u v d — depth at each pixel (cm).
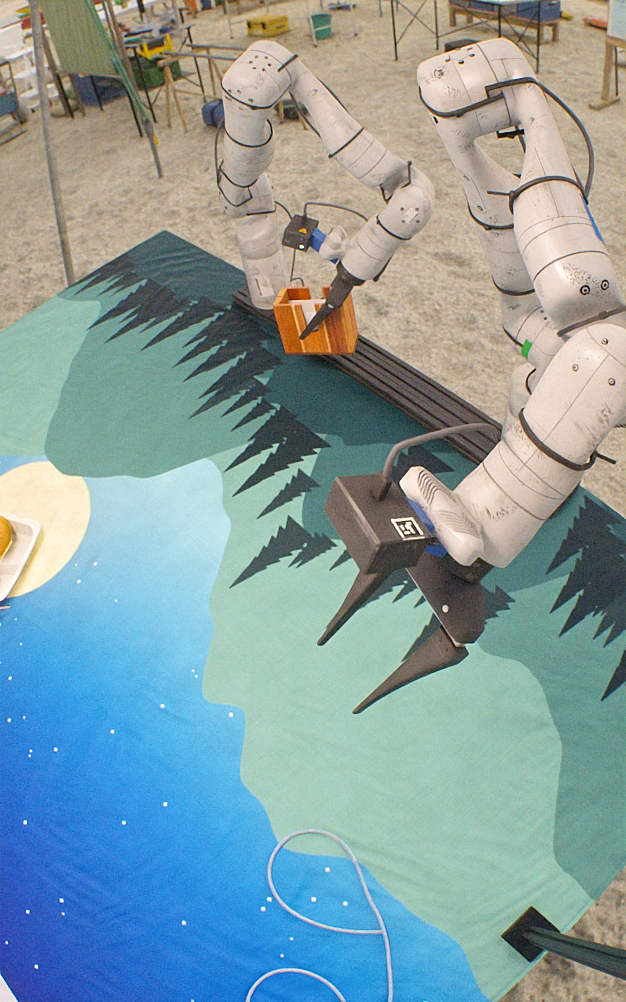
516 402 91.5
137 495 118.4
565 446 42.4
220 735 90.2
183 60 576.4
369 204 310.4
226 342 140.4
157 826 83.0
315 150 361.9
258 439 122.1
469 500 47.2
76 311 158.6
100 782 87.6
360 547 41.2
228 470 118.7
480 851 75.3
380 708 89.5
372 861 76.8
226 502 114.6
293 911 73.6
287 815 82.1
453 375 229.2
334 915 73.0
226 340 140.8
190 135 411.5
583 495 105.0
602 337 39.0
